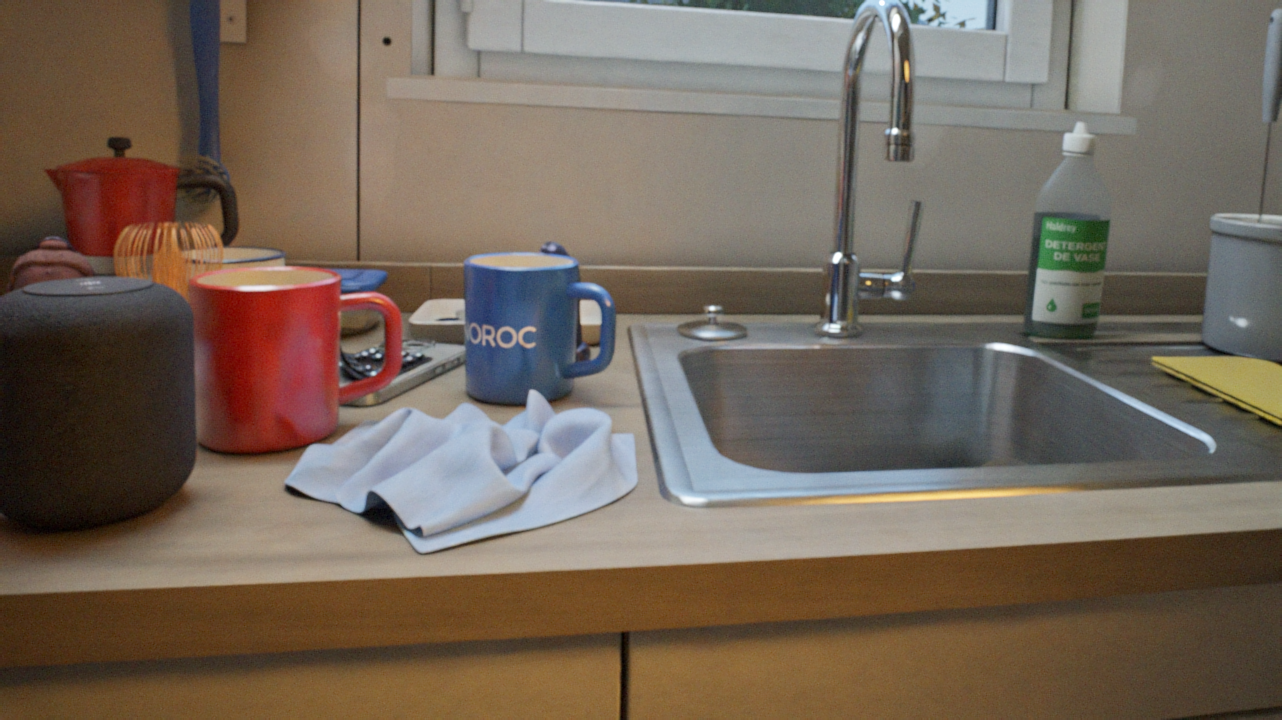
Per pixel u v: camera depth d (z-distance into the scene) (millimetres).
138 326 398
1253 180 1131
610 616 395
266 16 882
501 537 417
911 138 727
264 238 902
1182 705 481
